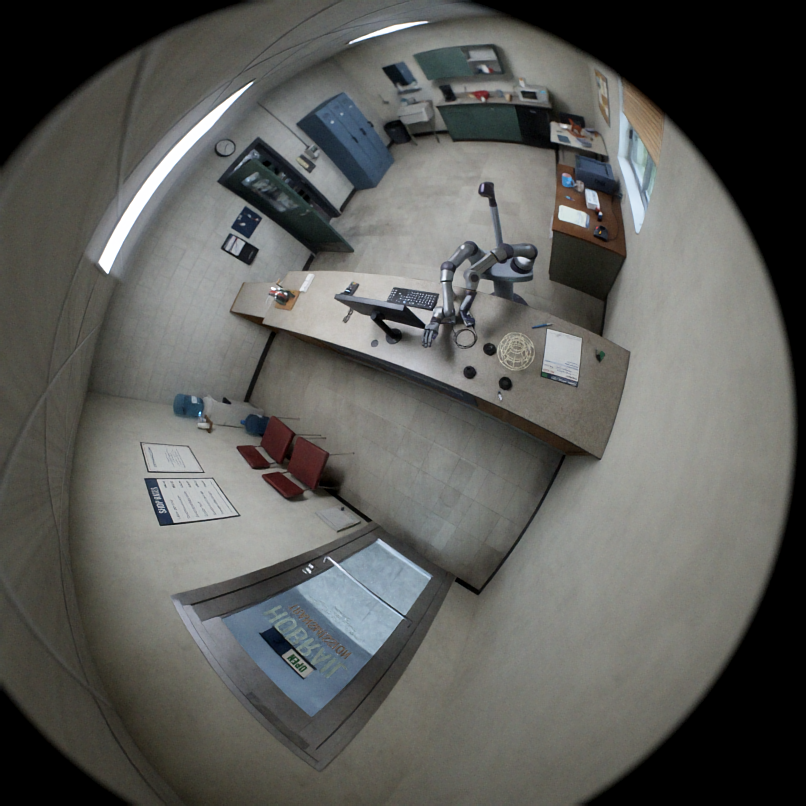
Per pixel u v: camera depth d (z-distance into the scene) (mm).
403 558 2122
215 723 354
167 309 2341
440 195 2474
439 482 2284
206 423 2752
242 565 1271
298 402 3361
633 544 383
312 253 3544
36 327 177
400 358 1600
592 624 352
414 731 534
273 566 1383
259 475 2462
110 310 1746
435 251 2489
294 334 2712
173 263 2096
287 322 2260
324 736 458
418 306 1539
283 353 3659
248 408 3459
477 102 1189
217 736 302
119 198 289
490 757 187
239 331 3318
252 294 2742
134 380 2364
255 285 2744
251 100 834
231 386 3632
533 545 1336
